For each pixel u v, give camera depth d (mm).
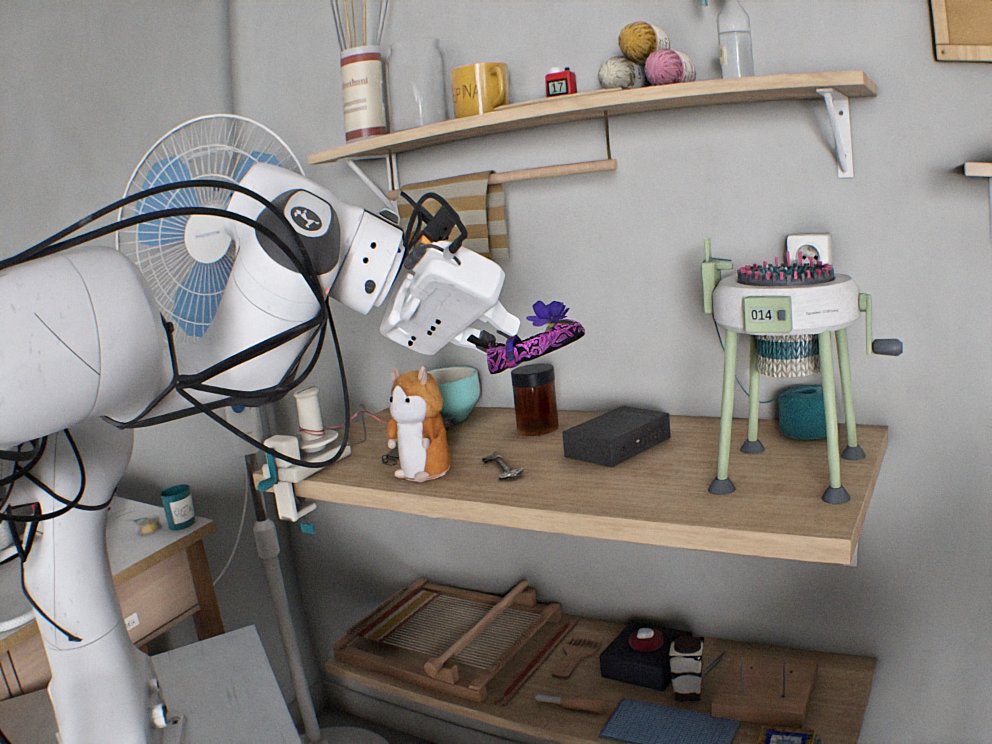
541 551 1585
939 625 1253
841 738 1135
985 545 1183
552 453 1246
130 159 1424
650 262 1324
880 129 1095
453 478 1181
